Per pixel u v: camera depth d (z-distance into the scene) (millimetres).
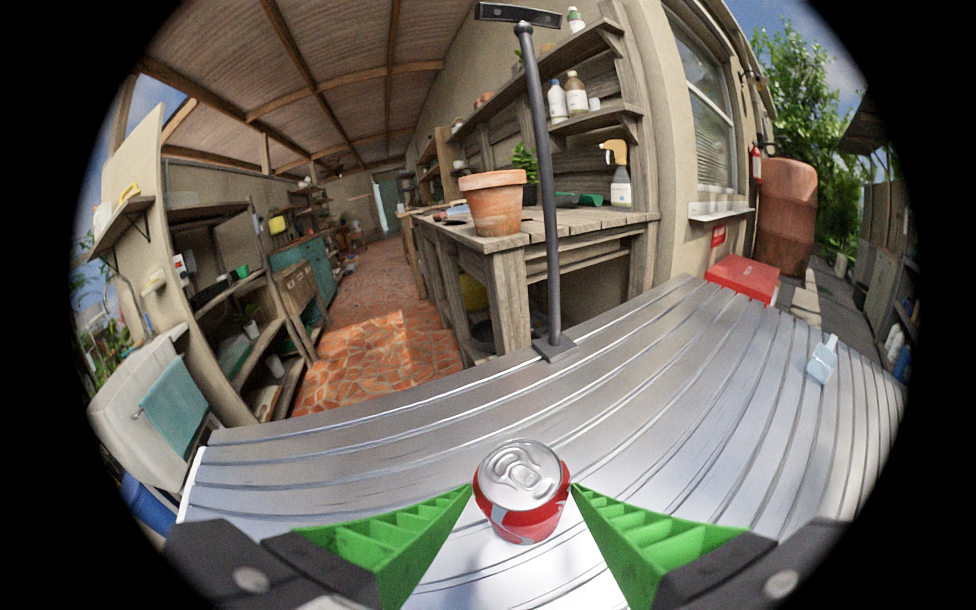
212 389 492
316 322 1982
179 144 632
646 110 504
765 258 1090
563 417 272
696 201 642
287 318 1337
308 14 521
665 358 323
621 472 186
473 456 237
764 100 1217
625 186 622
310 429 264
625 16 361
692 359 302
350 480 205
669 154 539
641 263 708
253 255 1490
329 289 2660
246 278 938
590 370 340
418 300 2465
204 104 558
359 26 901
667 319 415
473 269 653
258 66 694
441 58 1875
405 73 1934
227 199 1077
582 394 314
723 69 671
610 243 711
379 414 303
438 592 91
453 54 1592
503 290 499
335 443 247
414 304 2385
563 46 520
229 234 1128
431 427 285
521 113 1017
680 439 204
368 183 6807
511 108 1186
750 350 268
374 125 3334
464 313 1214
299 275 1627
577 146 878
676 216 600
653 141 549
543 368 362
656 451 194
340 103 2081
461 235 560
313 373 1449
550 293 354
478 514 171
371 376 1413
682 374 283
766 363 228
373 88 2043
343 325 2128
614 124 634
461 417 299
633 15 350
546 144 269
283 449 219
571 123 659
